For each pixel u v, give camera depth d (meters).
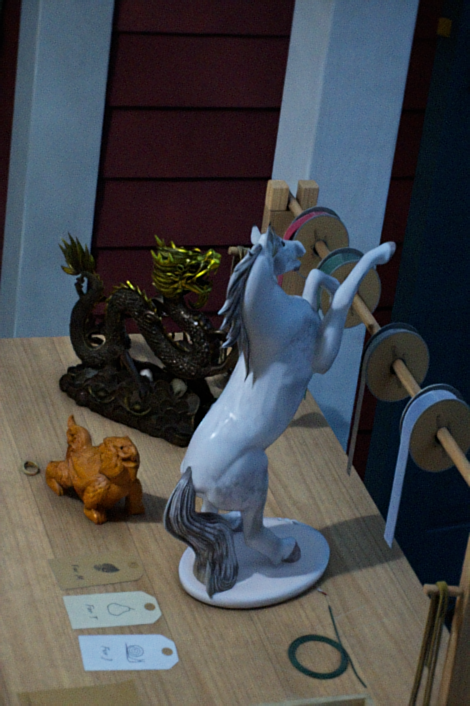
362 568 2.052
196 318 2.166
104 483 2.020
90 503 2.033
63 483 2.057
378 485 3.111
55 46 2.823
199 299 2.175
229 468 1.907
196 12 2.890
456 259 2.977
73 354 2.321
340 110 2.418
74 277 2.994
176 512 1.911
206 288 2.172
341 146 2.440
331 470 2.199
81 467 2.045
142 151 2.959
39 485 2.085
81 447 2.069
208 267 2.148
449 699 1.824
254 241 1.851
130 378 2.211
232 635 1.924
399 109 2.445
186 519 1.914
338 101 2.411
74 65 2.845
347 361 2.582
